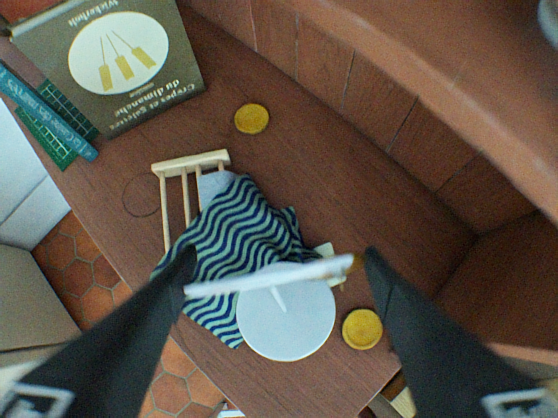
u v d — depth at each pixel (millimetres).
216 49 581
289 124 530
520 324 216
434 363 72
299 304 196
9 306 928
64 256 1345
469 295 344
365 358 426
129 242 479
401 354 94
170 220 488
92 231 485
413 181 497
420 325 85
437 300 424
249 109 532
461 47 113
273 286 129
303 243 472
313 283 200
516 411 52
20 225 1204
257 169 508
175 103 539
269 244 435
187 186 475
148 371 86
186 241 449
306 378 420
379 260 126
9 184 1047
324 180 501
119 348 73
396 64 121
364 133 517
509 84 108
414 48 113
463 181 410
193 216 489
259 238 450
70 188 508
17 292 1021
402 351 93
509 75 110
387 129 462
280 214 478
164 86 490
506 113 104
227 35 591
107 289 1302
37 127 544
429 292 449
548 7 115
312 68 487
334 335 436
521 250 304
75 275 1320
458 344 72
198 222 452
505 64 111
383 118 450
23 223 1212
